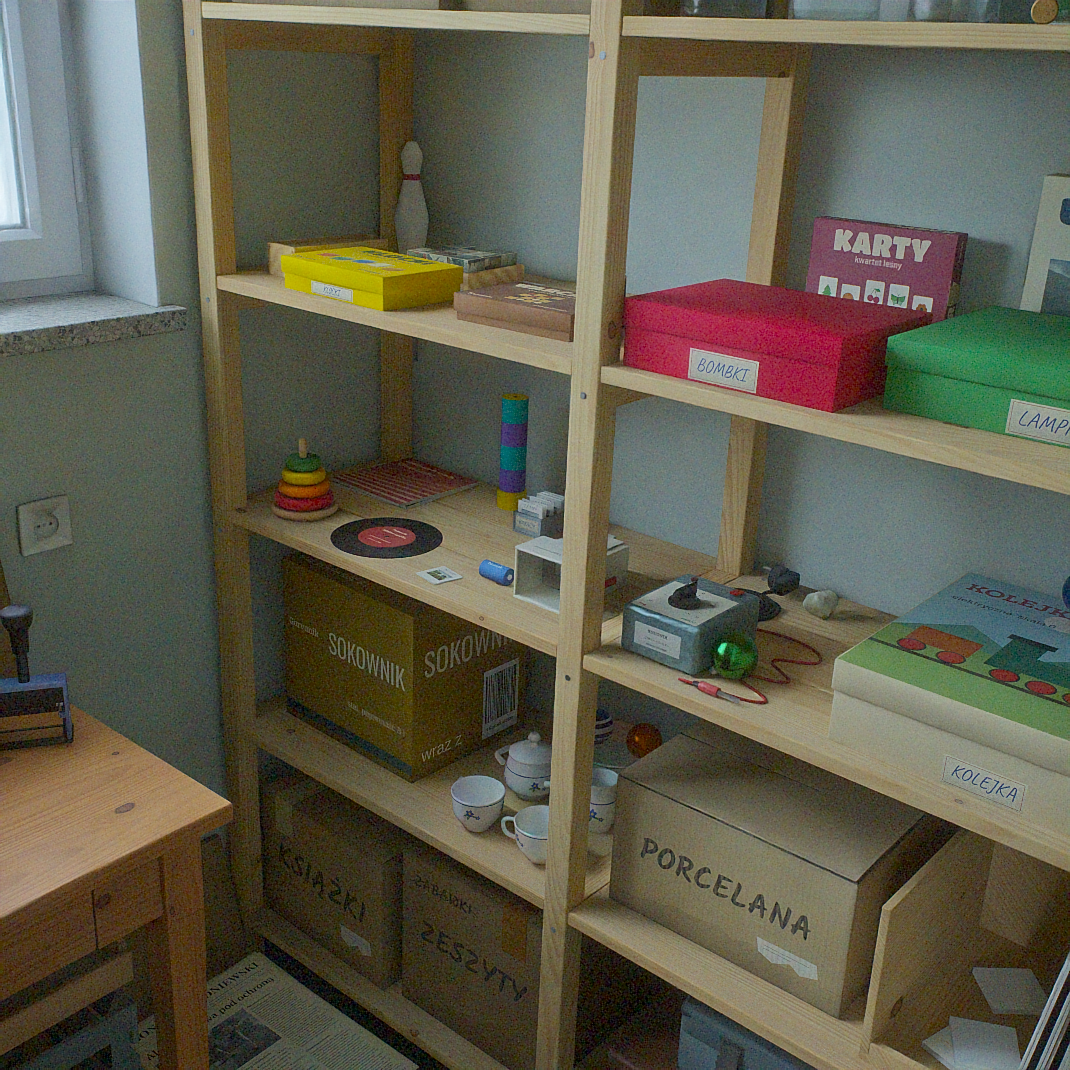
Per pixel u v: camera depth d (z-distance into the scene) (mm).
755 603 1669
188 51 1858
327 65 2090
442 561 1925
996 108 1572
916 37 1178
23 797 1599
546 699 2348
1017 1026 1609
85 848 1506
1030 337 1379
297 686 2243
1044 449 1259
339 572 2124
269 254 1977
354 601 2068
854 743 1452
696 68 1511
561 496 2064
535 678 2353
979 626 1535
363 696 2115
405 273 1768
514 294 1717
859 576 1857
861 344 1356
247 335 2110
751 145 1798
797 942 1628
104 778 1646
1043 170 1555
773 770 1773
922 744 1396
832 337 1329
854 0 1372
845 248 1686
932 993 1657
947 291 1612
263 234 2081
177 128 1913
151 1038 2102
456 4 1614
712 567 1947
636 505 2094
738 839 1647
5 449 1841
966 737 1356
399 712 2057
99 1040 1626
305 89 2069
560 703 1696
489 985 2032
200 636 2203
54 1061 1580
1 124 1930
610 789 1945
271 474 2227
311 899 2295
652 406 2023
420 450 2401
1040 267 1517
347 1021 2153
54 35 1891
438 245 2238
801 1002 1647
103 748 1713
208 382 2033
